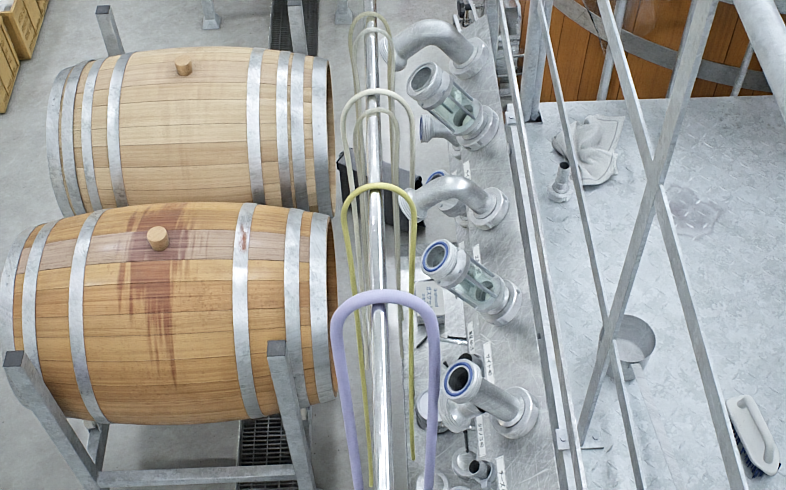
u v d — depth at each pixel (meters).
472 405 1.421
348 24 4.970
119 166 3.135
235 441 3.457
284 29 4.948
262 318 2.674
